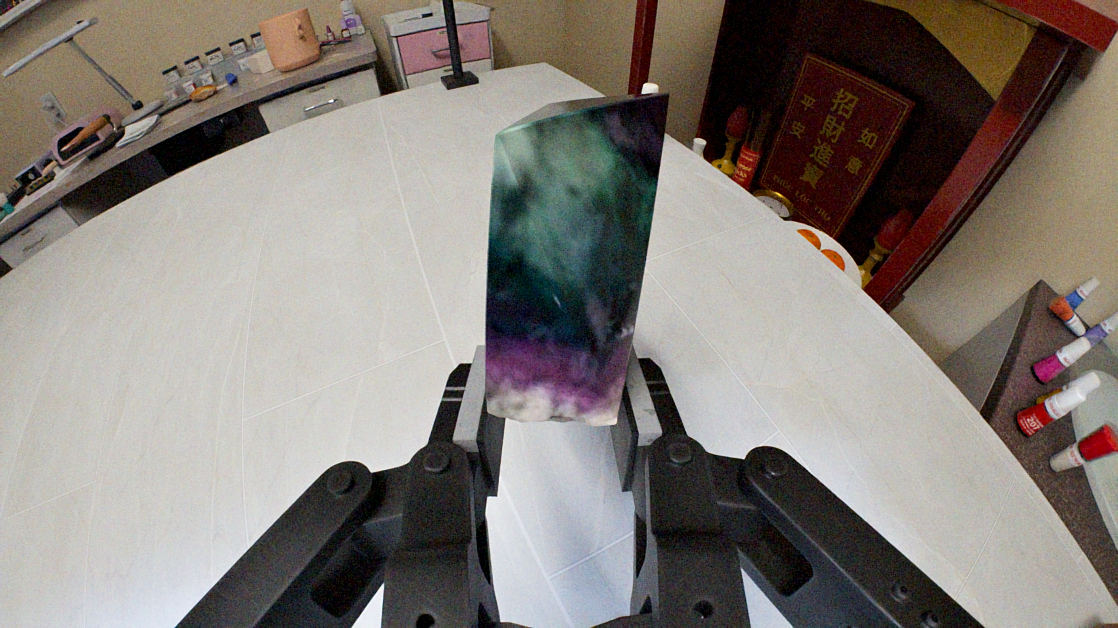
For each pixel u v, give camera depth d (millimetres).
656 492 59
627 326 71
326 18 1037
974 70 215
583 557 165
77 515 131
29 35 409
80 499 138
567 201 56
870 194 667
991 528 147
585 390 67
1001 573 127
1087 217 294
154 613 111
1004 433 235
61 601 92
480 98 536
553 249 55
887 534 159
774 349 245
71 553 113
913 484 176
